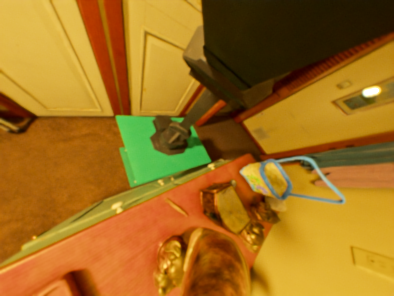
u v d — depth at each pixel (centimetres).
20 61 50.5
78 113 92.7
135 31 53.0
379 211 35.7
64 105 80.8
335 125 145.9
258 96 9.4
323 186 55.3
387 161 56.3
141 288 18.8
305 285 24.7
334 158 71.9
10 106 67.5
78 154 83.7
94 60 59.2
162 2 46.6
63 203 68.8
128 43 56.7
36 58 51.2
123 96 88.4
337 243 30.7
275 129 201.7
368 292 21.1
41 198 65.5
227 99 13.0
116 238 20.1
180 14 52.2
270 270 29.5
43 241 24.7
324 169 62.9
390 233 29.1
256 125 225.9
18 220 58.5
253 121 228.0
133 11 46.5
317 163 77.3
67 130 87.4
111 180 86.1
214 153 160.4
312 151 157.3
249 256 31.0
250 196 42.7
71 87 69.5
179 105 130.9
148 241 22.0
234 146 195.4
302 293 23.7
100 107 93.5
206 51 5.6
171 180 57.8
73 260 16.8
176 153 49.9
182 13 52.0
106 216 28.6
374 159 59.2
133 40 56.1
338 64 119.5
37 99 70.6
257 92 8.7
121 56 60.2
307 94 156.3
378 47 103.1
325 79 139.9
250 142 233.2
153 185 67.2
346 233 32.4
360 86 123.0
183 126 34.3
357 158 64.3
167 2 47.1
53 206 66.3
